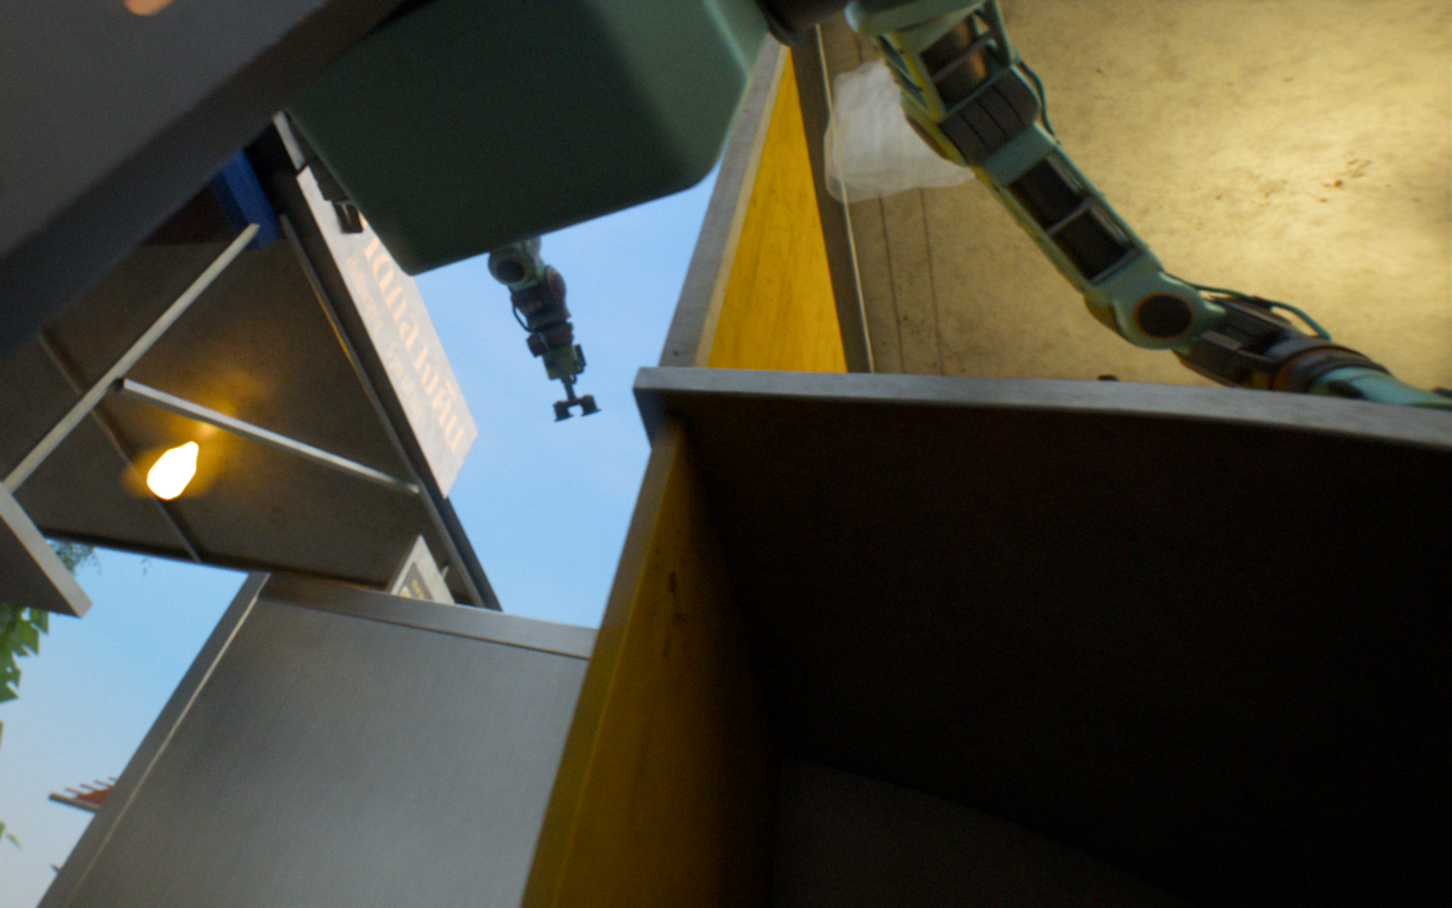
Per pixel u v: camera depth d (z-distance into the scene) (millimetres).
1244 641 664
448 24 548
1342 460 569
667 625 674
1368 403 573
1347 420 566
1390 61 1367
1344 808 710
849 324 1717
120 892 1010
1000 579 717
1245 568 632
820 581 794
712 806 737
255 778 1059
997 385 647
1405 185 1440
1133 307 862
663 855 632
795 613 829
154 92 272
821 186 1538
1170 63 1445
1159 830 795
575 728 559
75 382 3489
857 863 869
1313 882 757
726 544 813
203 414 2218
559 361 1365
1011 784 841
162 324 2153
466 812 955
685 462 741
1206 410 587
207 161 302
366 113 609
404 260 671
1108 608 693
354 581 3634
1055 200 863
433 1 544
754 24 578
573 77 536
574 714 567
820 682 870
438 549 3268
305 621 1224
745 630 869
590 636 1077
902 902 843
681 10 524
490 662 1090
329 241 2533
